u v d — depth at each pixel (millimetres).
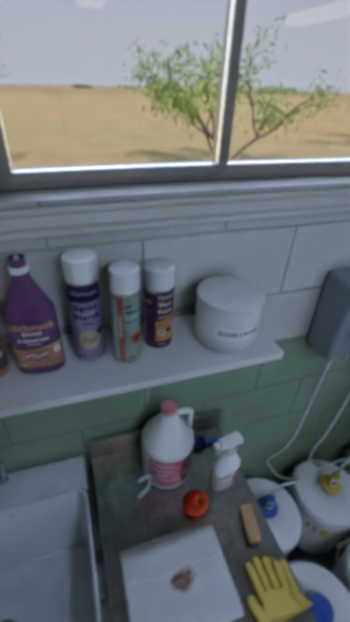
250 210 738
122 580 806
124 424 1046
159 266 658
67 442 1014
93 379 670
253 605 761
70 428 982
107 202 650
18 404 613
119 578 809
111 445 1060
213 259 799
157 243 732
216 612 750
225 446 871
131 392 973
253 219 770
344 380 1302
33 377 670
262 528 908
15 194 644
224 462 924
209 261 799
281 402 1251
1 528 947
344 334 937
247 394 1154
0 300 697
